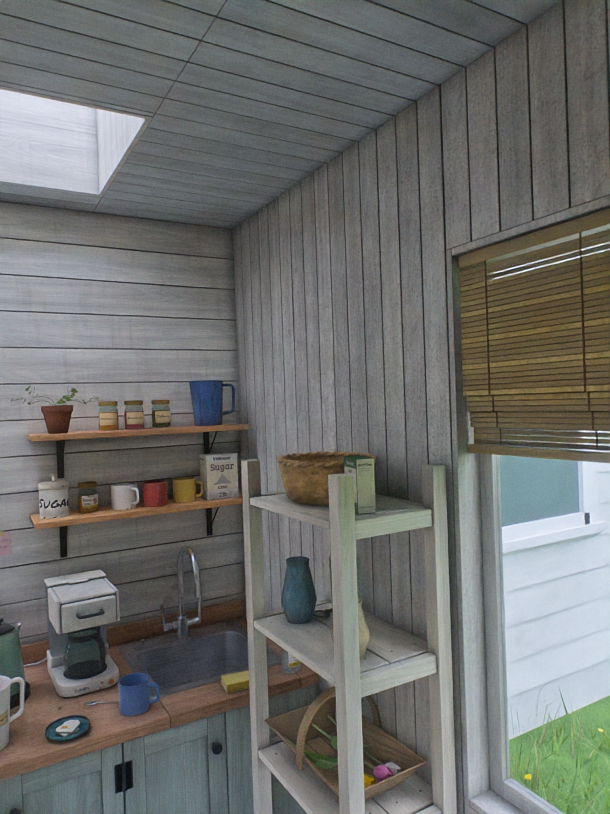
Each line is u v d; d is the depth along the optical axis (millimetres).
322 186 1835
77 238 2151
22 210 2063
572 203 1092
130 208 2157
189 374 2353
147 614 2261
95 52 1206
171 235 2323
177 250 2334
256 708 1648
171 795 1688
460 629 1378
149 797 1657
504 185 1226
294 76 1320
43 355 2091
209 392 2228
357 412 1712
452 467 1389
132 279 2247
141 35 1156
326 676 1313
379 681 1298
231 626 2320
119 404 2218
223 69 1283
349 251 1720
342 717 1257
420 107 1438
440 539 1379
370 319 1643
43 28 1124
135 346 2249
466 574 1377
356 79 1341
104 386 2192
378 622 1597
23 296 2062
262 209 2201
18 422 2050
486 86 1258
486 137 1263
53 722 1627
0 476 2021
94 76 1293
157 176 1866
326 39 1189
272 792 1837
